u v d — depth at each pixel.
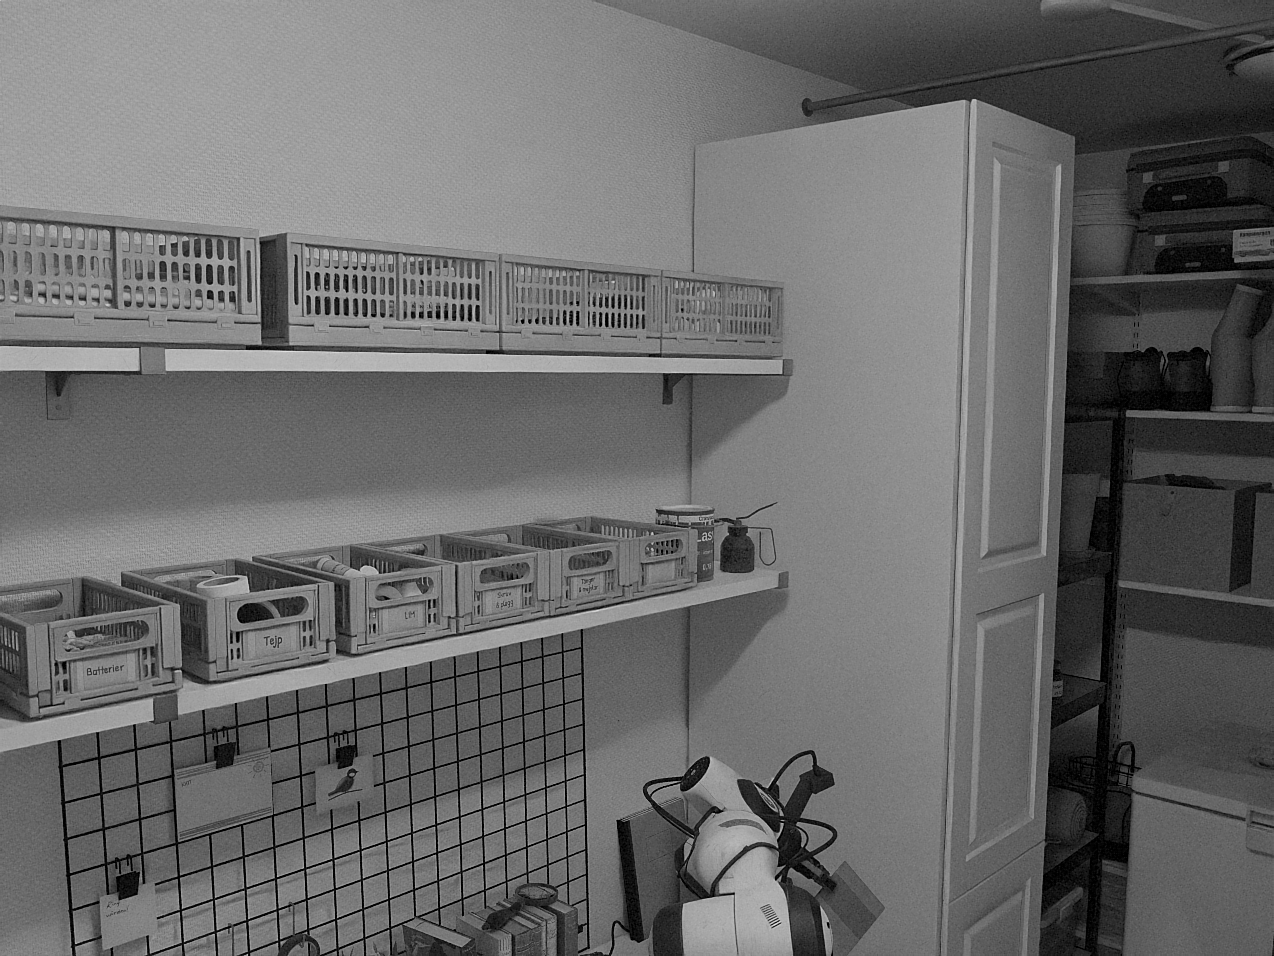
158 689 1.300
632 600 1.882
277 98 1.667
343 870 1.847
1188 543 3.010
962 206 1.918
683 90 2.292
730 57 2.389
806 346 2.155
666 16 2.189
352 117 1.759
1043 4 2.021
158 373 1.269
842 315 2.095
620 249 2.198
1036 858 2.286
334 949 1.819
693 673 2.411
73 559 1.507
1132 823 2.814
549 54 2.034
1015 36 2.292
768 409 2.227
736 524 2.159
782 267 2.181
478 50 1.921
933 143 1.944
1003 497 2.060
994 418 2.013
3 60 1.399
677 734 2.426
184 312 1.282
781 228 2.176
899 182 1.994
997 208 1.969
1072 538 2.969
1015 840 2.207
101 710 1.253
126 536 1.556
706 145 2.290
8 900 1.476
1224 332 2.911
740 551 2.139
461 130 1.908
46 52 1.434
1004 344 2.020
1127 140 3.295
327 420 1.767
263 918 1.748
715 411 2.321
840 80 2.660
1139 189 3.006
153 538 1.583
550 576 1.726
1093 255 3.165
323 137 1.726
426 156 1.862
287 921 1.779
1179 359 3.005
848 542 2.120
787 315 2.181
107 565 1.540
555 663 2.155
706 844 1.422
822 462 2.148
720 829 1.434
